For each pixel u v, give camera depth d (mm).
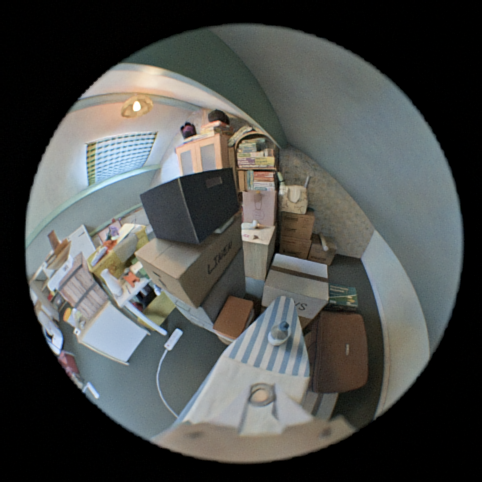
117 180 1455
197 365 782
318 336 577
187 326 1123
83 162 529
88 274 453
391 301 739
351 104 94
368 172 338
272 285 805
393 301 703
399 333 395
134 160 1441
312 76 80
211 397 195
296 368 270
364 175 407
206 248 631
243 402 56
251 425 104
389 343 461
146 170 1998
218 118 1096
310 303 731
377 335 674
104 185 1227
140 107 567
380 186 323
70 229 946
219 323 769
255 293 1485
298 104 256
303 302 753
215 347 954
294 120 447
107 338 472
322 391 266
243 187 1670
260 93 270
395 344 366
